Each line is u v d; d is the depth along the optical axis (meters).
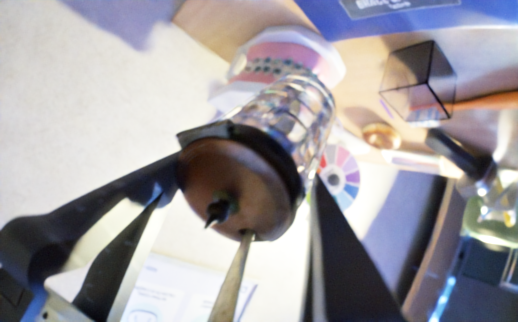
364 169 1.008
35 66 0.367
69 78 0.415
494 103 0.267
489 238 0.681
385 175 1.123
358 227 1.044
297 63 0.383
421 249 1.664
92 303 0.074
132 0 0.457
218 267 0.674
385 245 1.241
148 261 0.554
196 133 0.083
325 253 0.061
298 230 0.830
